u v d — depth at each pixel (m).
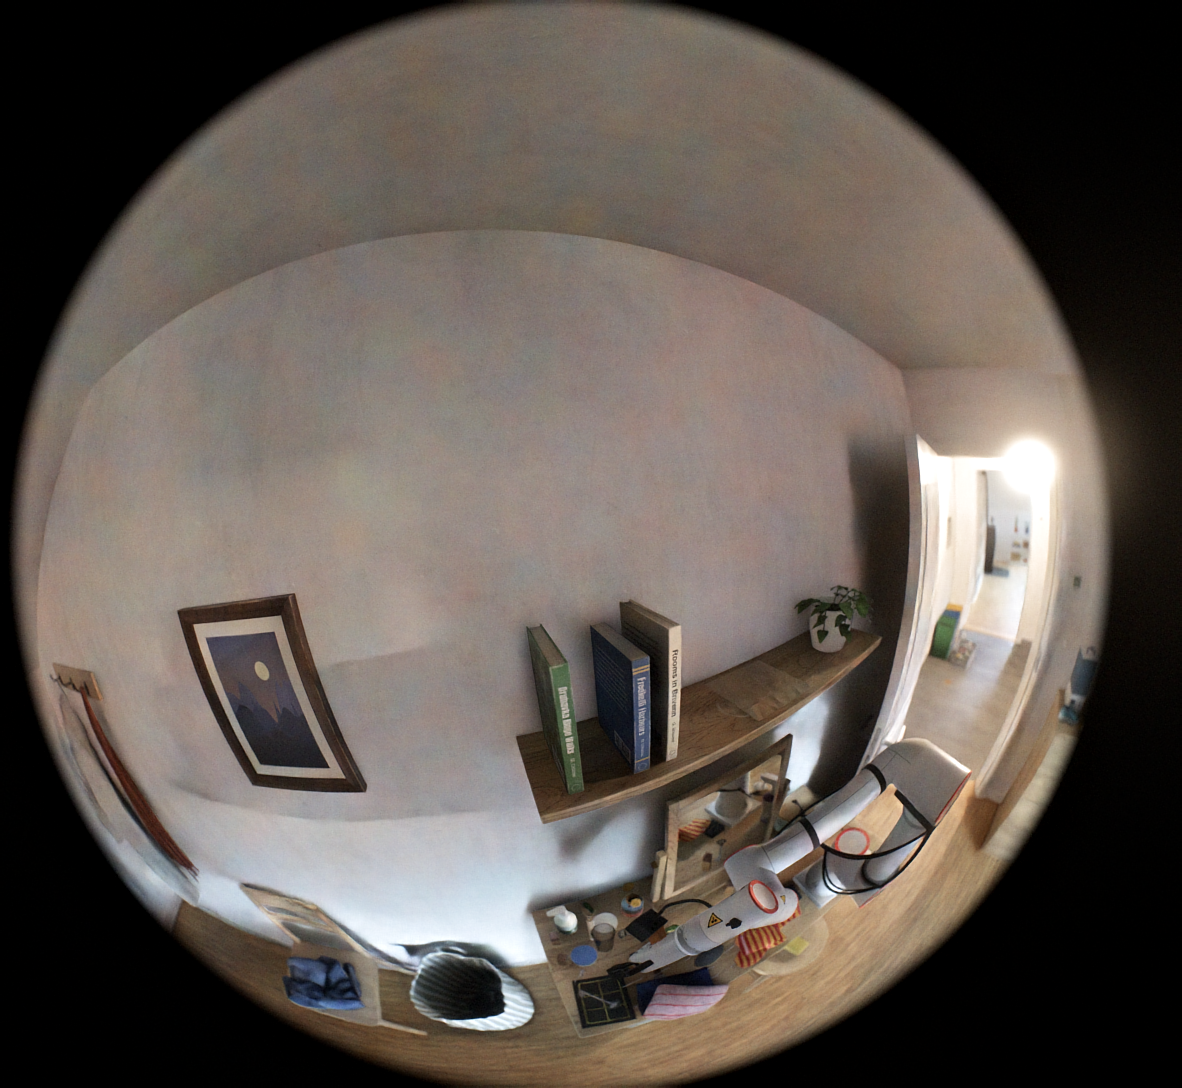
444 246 0.436
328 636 0.454
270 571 0.417
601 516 0.560
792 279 0.568
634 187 0.355
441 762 0.521
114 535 0.264
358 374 0.431
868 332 0.721
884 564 0.902
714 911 0.271
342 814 0.467
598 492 0.555
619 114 0.188
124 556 0.283
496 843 0.567
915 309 0.460
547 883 0.621
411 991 0.288
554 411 0.523
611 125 0.212
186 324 0.282
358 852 0.477
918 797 0.241
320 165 0.168
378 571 0.471
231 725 0.383
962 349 0.501
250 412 0.379
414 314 0.443
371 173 0.233
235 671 0.388
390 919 0.503
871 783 0.347
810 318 0.698
